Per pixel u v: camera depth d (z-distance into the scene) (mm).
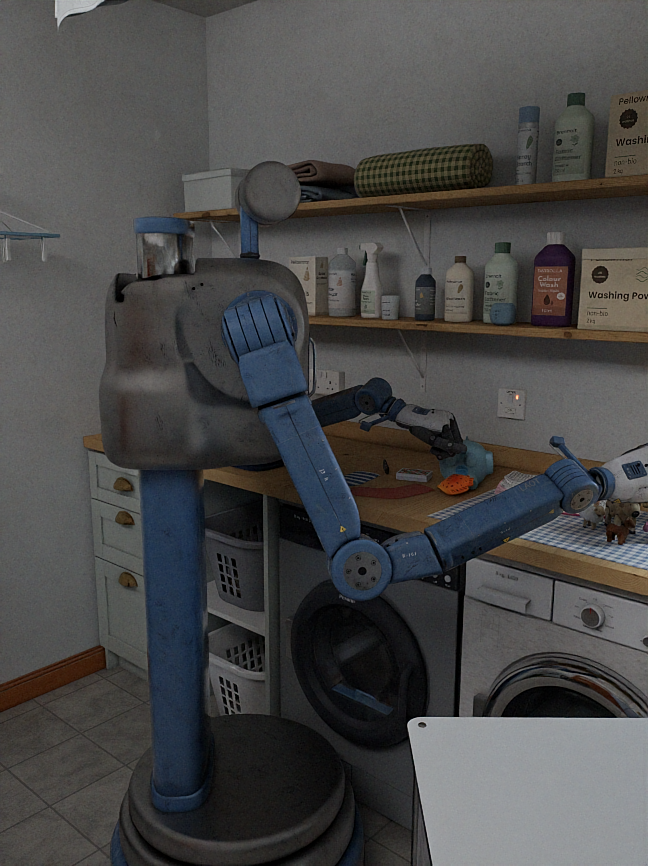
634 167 1787
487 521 1426
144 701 2707
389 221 2478
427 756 958
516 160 2031
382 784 2097
